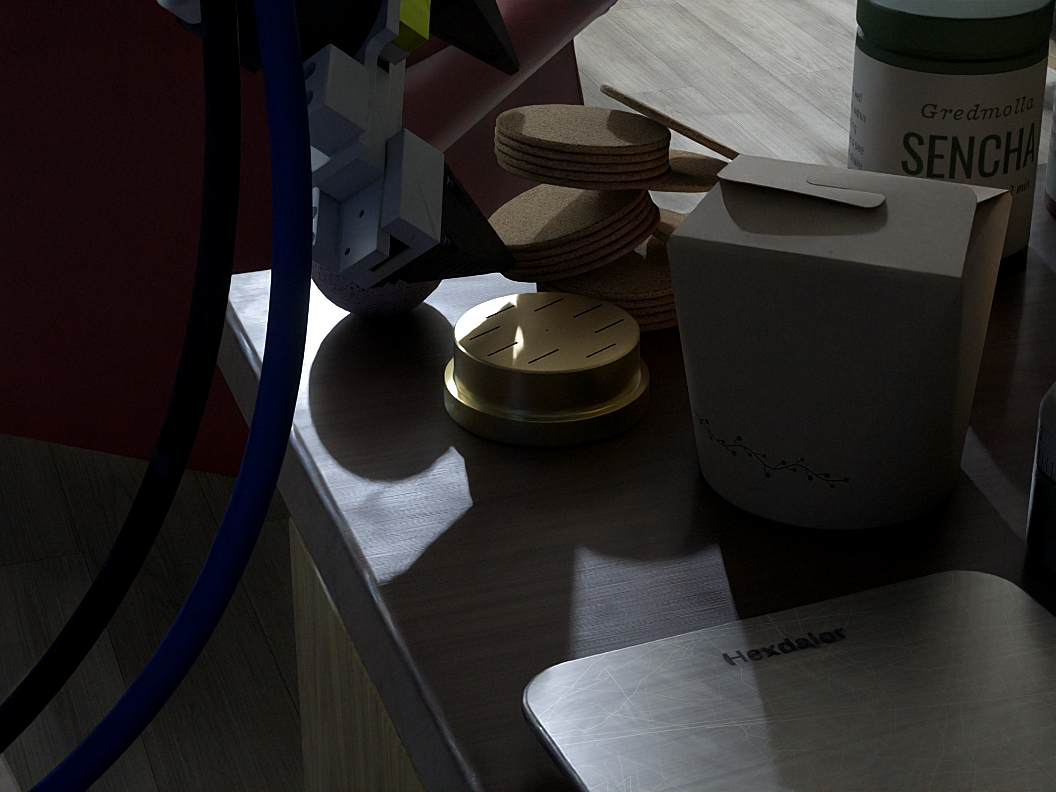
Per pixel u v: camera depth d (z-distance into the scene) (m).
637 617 0.733
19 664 2.355
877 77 0.942
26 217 2.154
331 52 0.807
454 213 0.838
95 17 1.993
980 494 0.803
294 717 2.268
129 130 2.050
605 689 0.665
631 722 0.650
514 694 0.694
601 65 4.036
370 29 0.833
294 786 2.167
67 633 0.351
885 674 0.671
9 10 2.022
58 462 2.742
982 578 0.719
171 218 2.090
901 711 0.654
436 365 0.896
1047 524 0.747
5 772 0.690
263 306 0.946
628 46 4.129
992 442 0.837
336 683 0.827
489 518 0.789
